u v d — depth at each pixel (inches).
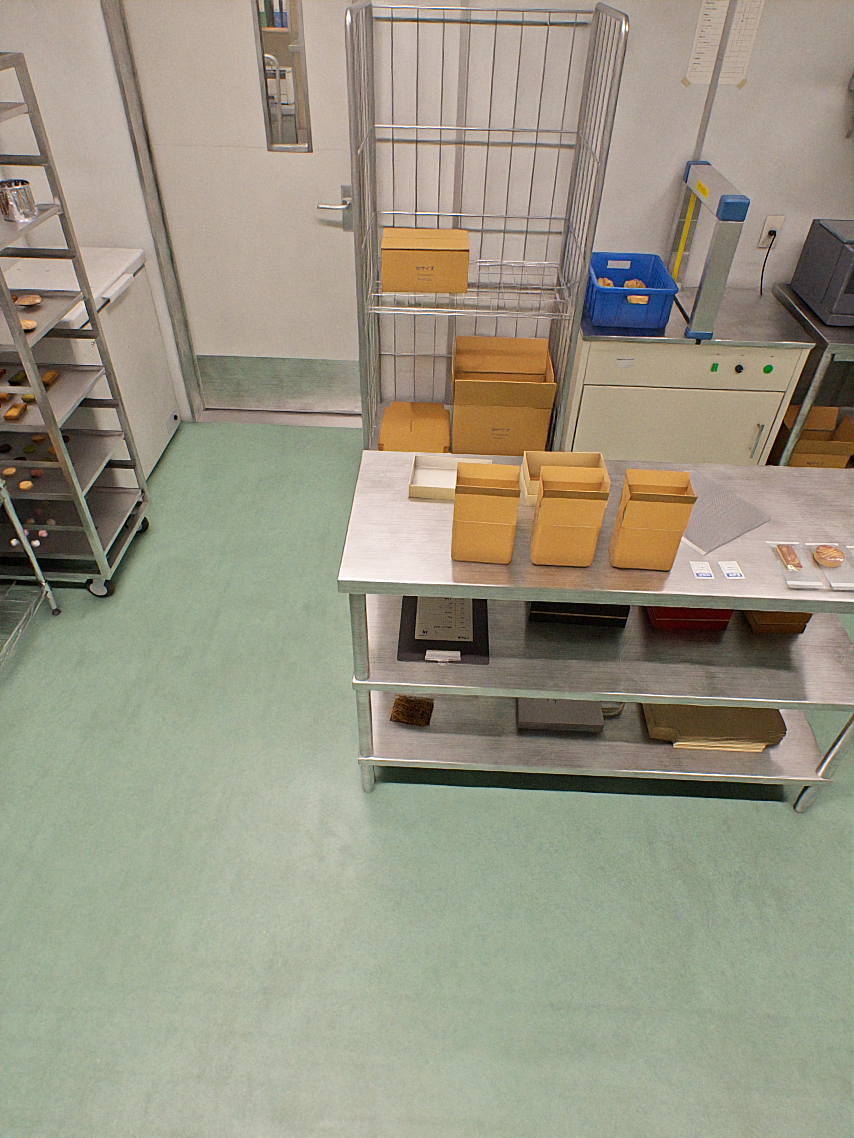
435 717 80.32
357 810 79.32
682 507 55.38
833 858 76.17
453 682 68.00
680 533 56.95
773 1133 58.42
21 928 69.30
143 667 94.15
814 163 107.87
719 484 69.47
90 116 107.76
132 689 91.38
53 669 93.61
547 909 71.59
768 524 64.81
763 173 109.03
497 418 117.26
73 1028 63.07
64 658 95.06
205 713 88.79
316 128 111.82
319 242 123.03
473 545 58.77
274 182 117.13
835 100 102.57
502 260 117.39
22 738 85.55
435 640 71.87
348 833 77.26
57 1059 61.32
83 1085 59.97
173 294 126.68
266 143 113.47
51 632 98.53
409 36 99.75
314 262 125.27
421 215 114.96
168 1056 61.63
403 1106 59.31
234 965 67.17
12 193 78.27
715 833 78.06
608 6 87.86
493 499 55.68
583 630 73.46
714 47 99.12
